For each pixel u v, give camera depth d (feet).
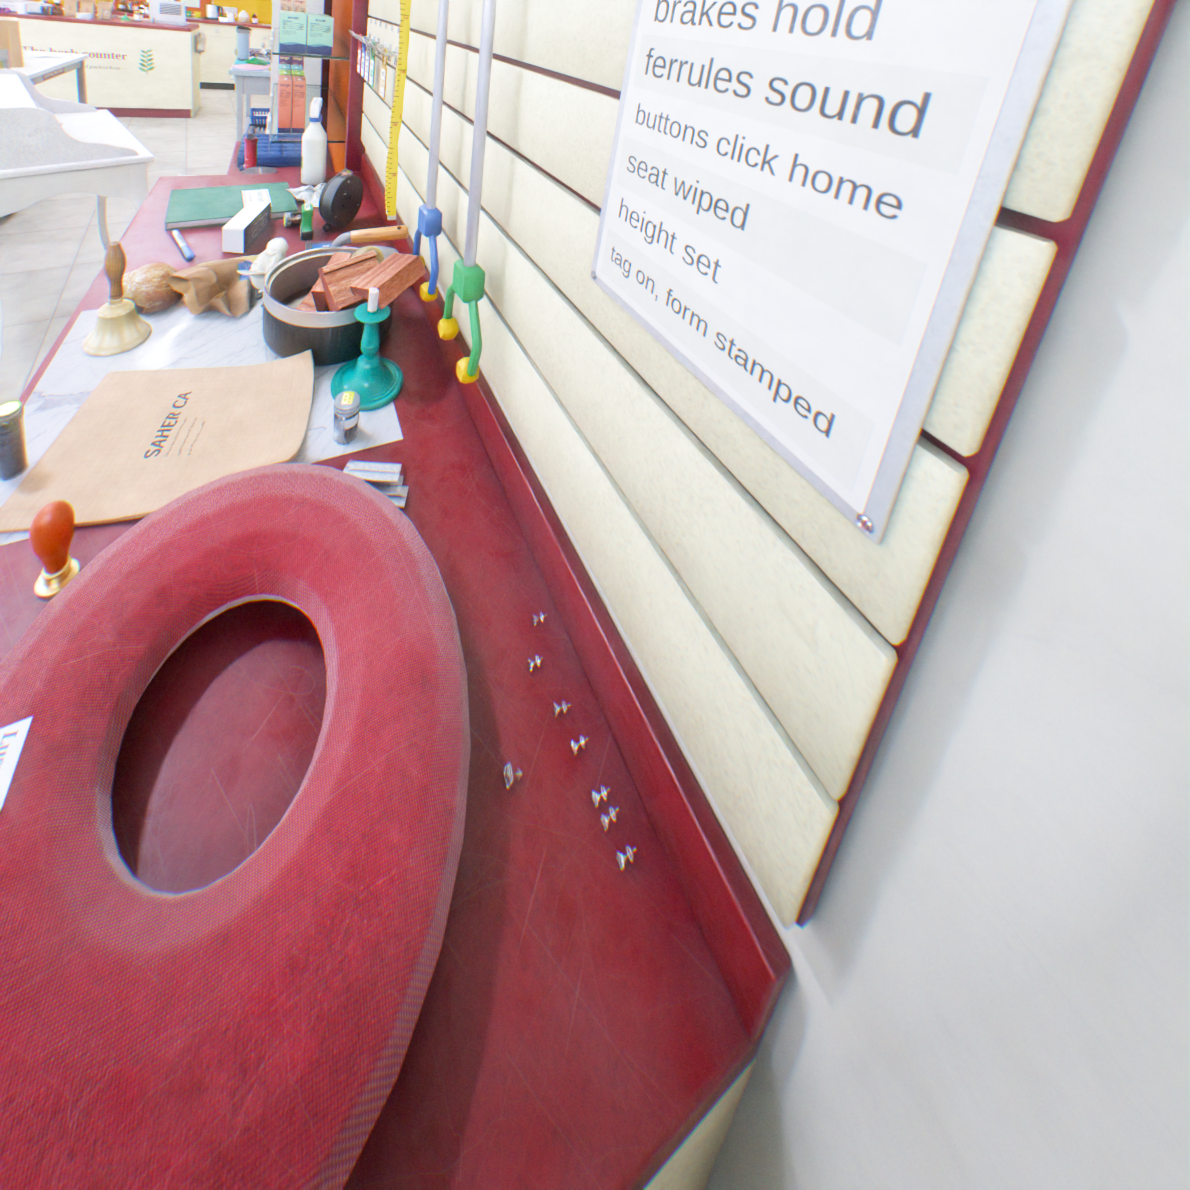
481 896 1.021
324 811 0.969
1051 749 0.599
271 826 1.075
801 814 0.804
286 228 3.767
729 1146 0.998
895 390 0.681
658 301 1.103
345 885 0.884
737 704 0.917
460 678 1.218
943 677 0.696
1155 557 0.531
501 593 1.559
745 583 0.906
